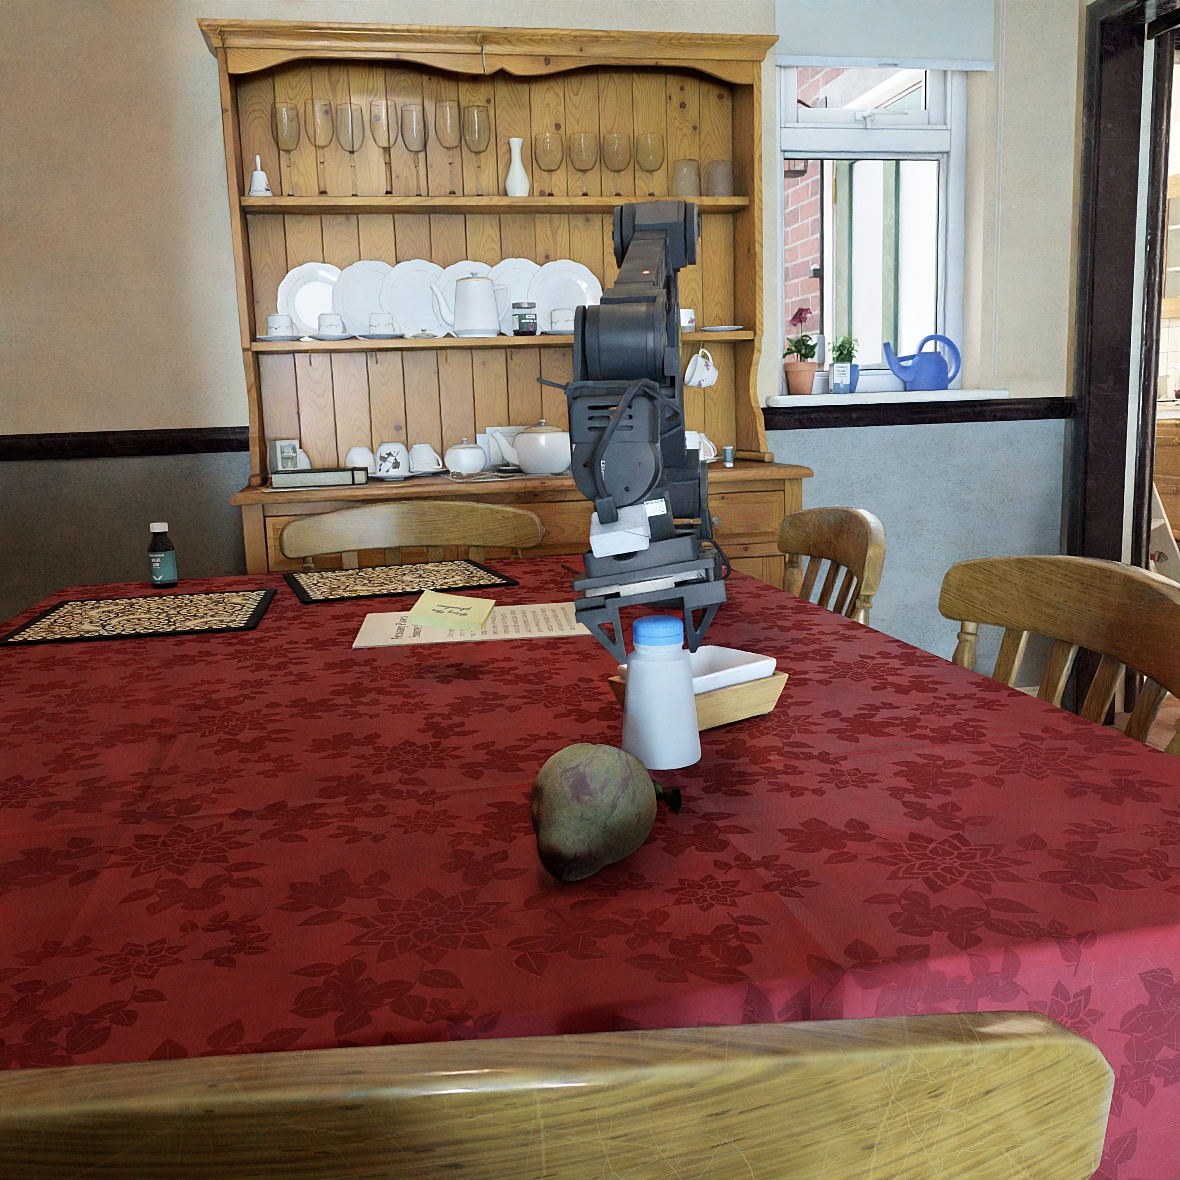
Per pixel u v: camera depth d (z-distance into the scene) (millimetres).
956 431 3314
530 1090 294
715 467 2811
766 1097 310
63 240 2773
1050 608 1170
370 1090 290
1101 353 3235
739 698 942
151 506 2909
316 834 737
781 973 539
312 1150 293
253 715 1034
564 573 1839
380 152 2851
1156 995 576
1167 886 618
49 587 2891
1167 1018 580
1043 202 3256
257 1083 291
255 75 2767
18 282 2768
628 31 2726
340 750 918
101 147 2757
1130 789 768
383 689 1114
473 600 1197
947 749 867
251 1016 517
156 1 2731
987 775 806
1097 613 1095
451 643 1321
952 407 3281
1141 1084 583
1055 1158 357
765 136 3070
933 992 550
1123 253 3200
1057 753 849
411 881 658
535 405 3027
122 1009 527
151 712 1057
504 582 1735
